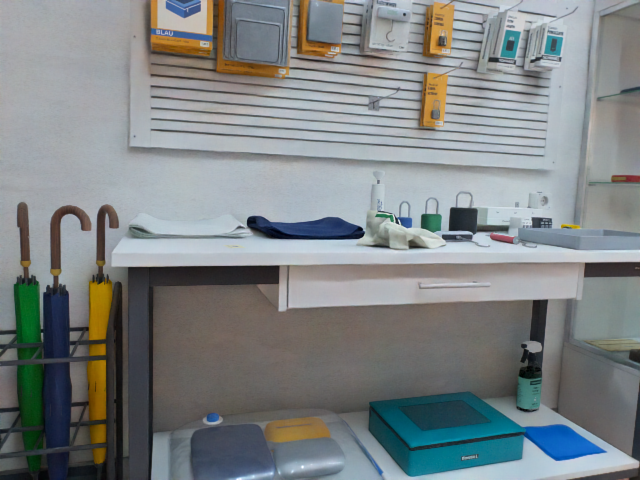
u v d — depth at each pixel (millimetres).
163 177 1613
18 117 1476
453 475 1462
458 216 1765
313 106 1700
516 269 1359
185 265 1064
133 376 1087
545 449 1620
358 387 1904
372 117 1767
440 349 1992
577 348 2087
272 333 1780
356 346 1882
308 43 1602
